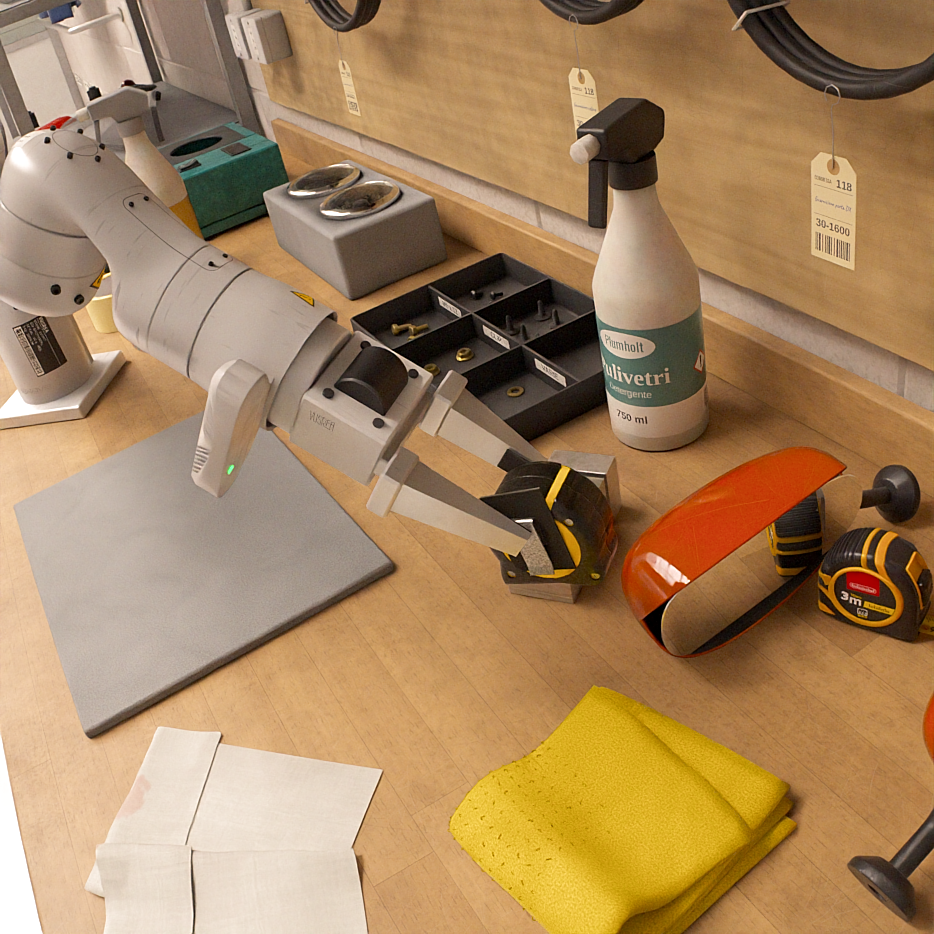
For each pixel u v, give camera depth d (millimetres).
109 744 644
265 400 483
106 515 862
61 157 478
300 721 628
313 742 612
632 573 603
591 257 968
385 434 487
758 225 720
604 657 620
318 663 669
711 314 826
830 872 464
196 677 676
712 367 852
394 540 763
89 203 477
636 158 662
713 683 583
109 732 653
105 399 1079
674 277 700
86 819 592
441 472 824
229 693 662
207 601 733
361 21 1089
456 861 520
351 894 513
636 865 467
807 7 575
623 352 737
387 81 1213
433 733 598
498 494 499
